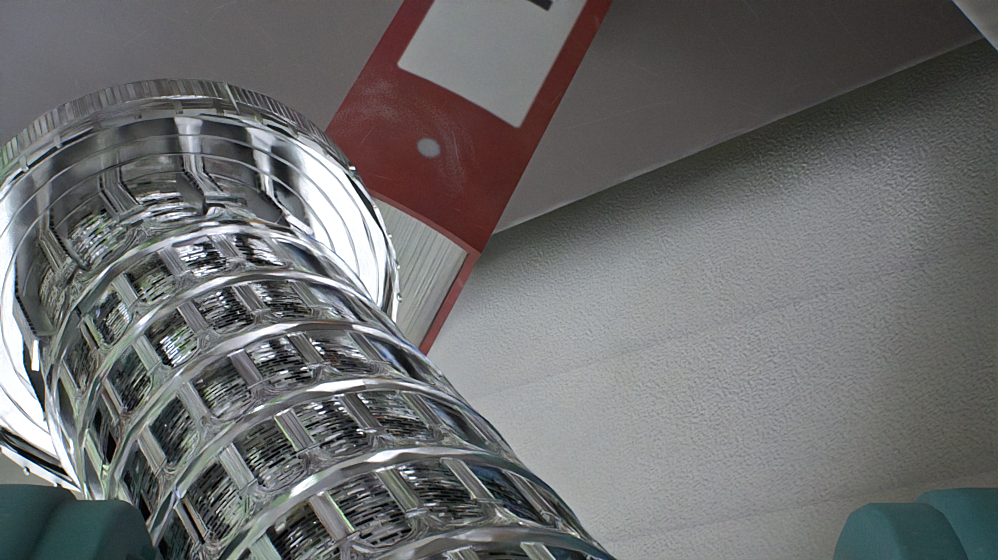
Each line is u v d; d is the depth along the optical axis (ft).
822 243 2.707
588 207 3.391
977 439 2.174
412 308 1.538
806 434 2.424
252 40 2.955
